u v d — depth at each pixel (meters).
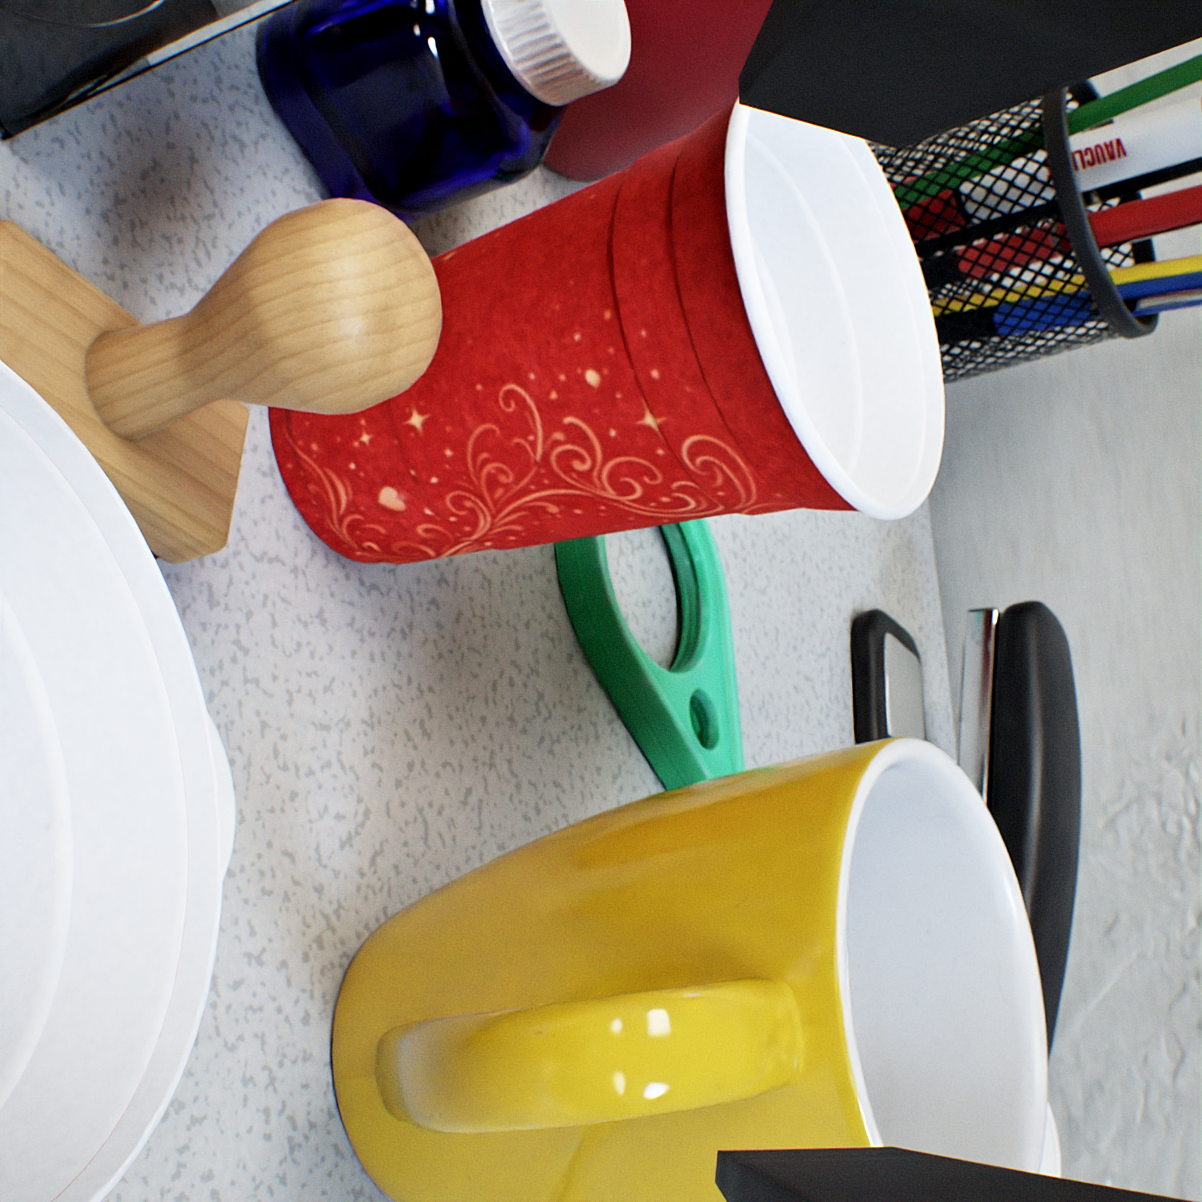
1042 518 0.672
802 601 0.580
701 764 0.479
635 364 0.336
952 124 0.106
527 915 0.336
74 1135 0.169
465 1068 0.283
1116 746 0.640
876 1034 0.380
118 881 0.186
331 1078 0.360
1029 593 0.668
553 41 0.388
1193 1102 0.601
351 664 0.392
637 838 0.335
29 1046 0.178
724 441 0.337
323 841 0.373
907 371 0.384
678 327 0.330
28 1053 0.178
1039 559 0.669
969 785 0.358
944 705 0.660
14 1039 0.179
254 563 0.373
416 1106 0.299
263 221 0.396
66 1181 0.163
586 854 0.339
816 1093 0.297
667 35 0.462
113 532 0.183
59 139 0.348
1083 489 0.666
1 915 0.189
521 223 0.363
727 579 0.541
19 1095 0.174
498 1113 0.279
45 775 0.189
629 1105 0.273
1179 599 0.640
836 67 0.100
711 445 0.338
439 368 0.359
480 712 0.427
